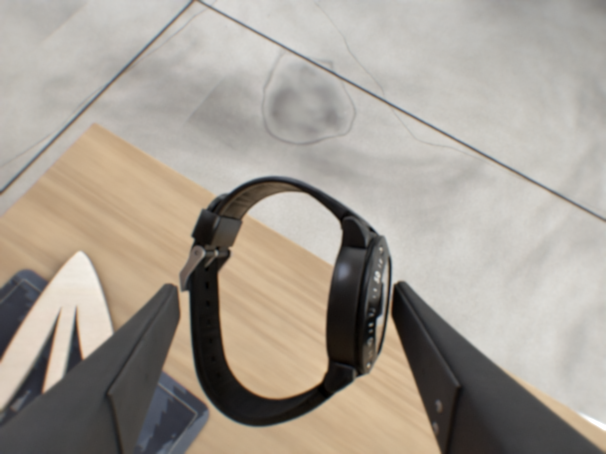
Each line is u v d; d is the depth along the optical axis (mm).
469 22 1680
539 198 1426
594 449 73
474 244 1349
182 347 355
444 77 1575
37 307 351
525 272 1330
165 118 1423
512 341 1251
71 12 1547
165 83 1471
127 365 97
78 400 84
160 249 382
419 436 345
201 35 1556
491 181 1435
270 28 1592
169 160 1370
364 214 1356
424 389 111
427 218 1368
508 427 78
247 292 375
